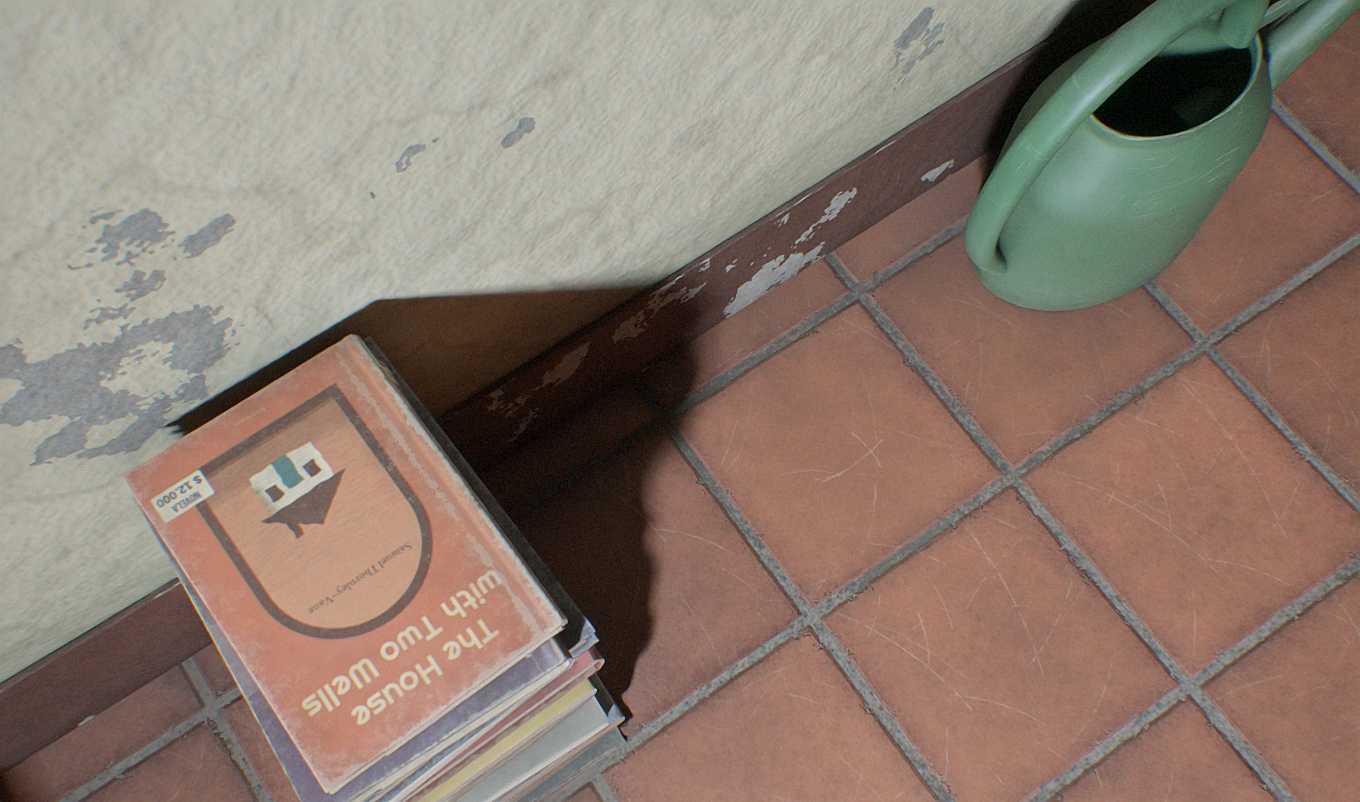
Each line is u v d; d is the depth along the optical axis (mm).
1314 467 1074
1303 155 1174
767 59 810
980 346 1110
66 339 630
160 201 589
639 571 1042
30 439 678
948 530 1055
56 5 478
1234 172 1003
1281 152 1175
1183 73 1097
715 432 1083
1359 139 1179
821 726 1001
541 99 698
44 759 993
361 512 694
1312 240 1145
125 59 515
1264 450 1079
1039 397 1094
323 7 552
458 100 656
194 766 991
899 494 1065
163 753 994
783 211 1003
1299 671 1018
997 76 1045
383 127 638
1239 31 953
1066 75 988
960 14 926
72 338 632
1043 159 902
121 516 794
